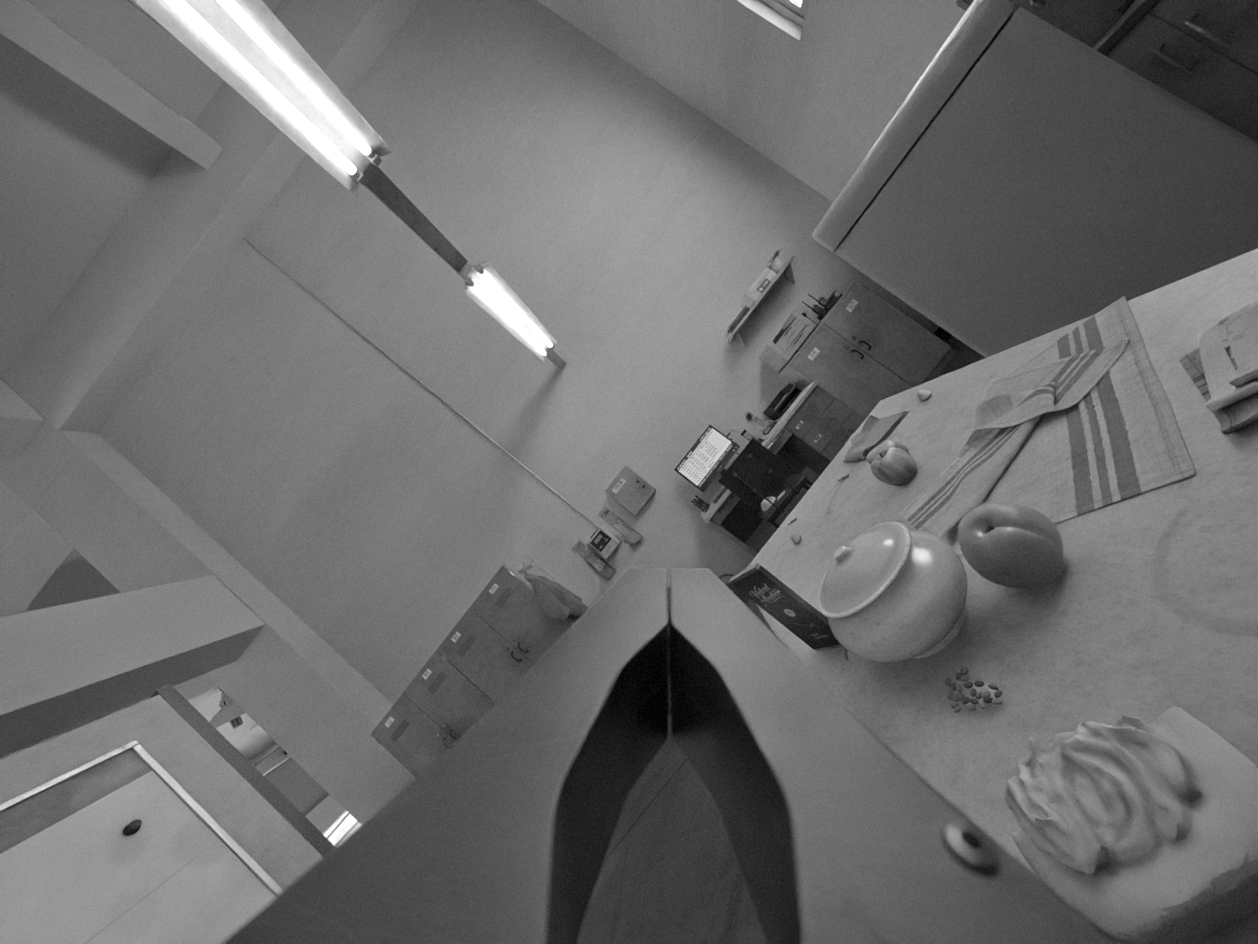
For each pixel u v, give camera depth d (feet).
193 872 3.408
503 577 10.918
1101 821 0.718
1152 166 4.368
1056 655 1.095
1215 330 1.350
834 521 3.008
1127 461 1.299
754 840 0.171
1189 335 1.432
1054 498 1.444
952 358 10.449
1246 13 4.384
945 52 4.699
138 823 3.395
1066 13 5.740
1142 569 1.060
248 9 3.143
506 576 10.912
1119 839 0.694
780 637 2.504
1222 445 1.099
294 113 3.694
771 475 8.799
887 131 5.198
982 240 5.184
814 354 10.629
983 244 5.195
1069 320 5.137
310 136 3.918
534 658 10.762
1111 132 4.393
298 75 3.561
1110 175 4.517
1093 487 1.340
